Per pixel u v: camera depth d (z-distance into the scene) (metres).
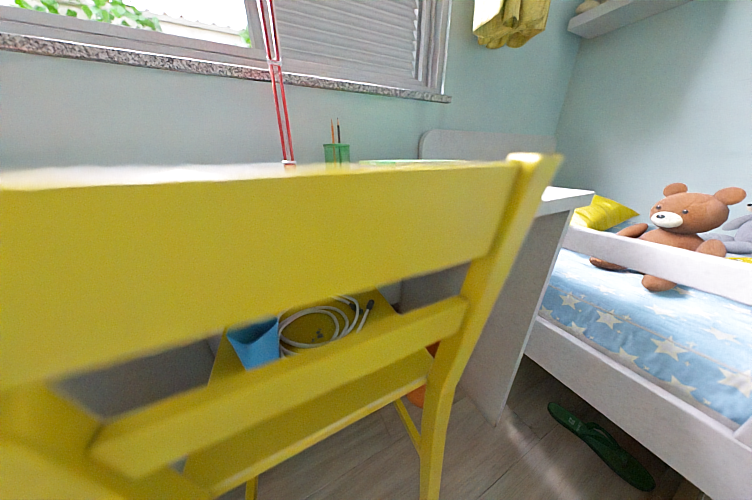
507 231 0.181
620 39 0.912
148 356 0.441
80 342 0.089
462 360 0.284
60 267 0.076
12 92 0.413
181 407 0.136
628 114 0.926
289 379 0.161
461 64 0.799
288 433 0.281
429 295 0.824
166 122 0.517
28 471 0.096
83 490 0.115
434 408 0.341
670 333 0.357
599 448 0.575
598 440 0.566
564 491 0.512
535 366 0.816
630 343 0.395
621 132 0.952
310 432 0.281
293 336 0.433
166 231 0.084
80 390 0.301
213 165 0.583
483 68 0.845
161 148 0.528
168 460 0.145
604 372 0.419
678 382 0.351
